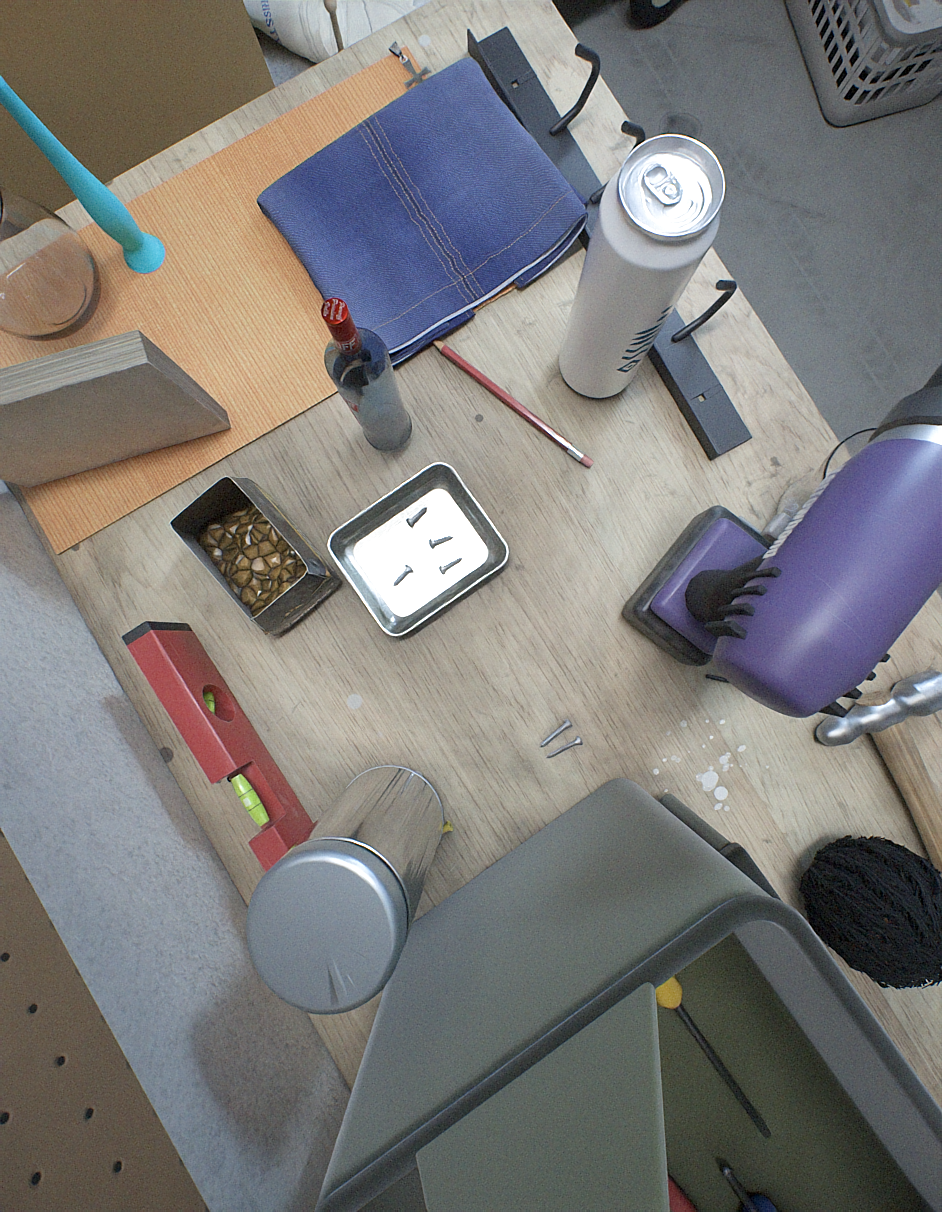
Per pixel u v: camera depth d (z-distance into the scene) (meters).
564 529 0.411
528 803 0.400
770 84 1.353
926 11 1.144
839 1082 0.378
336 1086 0.382
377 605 0.400
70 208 0.424
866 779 0.401
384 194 0.413
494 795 0.400
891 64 1.174
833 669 0.194
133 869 0.325
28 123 0.308
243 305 0.418
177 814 0.387
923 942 0.312
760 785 0.401
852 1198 0.377
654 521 0.412
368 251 0.410
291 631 0.406
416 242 0.412
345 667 0.405
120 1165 0.212
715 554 0.352
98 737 0.358
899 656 0.406
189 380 0.358
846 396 1.310
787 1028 0.384
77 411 0.332
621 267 0.273
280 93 0.430
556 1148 0.160
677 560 0.369
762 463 0.414
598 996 0.202
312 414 0.416
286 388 0.414
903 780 0.384
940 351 1.316
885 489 0.201
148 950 0.304
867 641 0.193
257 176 0.423
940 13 1.139
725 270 0.423
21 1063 0.201
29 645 0.348
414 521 0.404
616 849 0.296
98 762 0.347
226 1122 0.290
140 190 0.425
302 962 0.254
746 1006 0.384
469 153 0.412
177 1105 0.271
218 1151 0.277
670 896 0.230
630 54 1.357
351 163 0.408
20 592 0.366
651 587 0.370
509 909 0.313
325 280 0.400
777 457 0.415
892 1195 0.378
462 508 0.408
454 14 0.434
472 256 0.412
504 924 0.301
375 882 0.252
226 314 0.417
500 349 0.419
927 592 0.199
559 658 0.406
